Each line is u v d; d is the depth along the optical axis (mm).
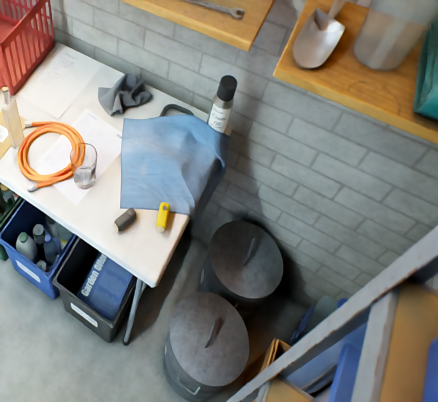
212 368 1291
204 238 1886
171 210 1152
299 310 1731
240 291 1429
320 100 1110
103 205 1177
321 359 1050
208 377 1290
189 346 1328
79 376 1654
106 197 1190
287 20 1029
